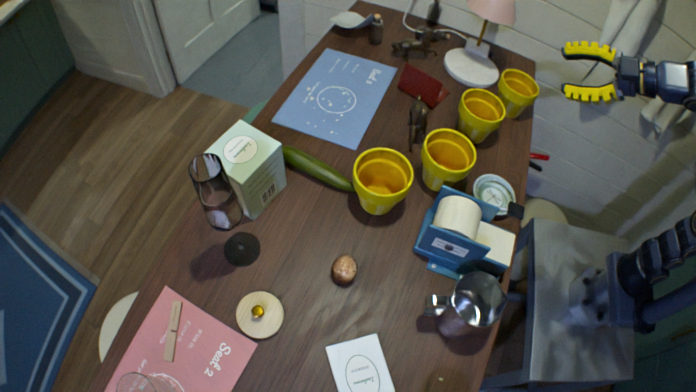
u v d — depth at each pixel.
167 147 1.880
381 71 0.906
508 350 1.441
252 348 0.552
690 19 0.588
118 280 1.474
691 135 0.859
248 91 2.125
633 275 0.617
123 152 1.848
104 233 1.587
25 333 1.235
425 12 1.058
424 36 0.875
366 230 0.680
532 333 0.784
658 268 0.553
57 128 1.926
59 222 1.585
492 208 0.602
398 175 0.678
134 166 1.804
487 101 0.781
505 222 0.707
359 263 0.646
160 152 1.861
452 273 0.642
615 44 0.766
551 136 1.226
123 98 2.073
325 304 0.604
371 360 0.547
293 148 0.715
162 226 1.639
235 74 2.203
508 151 0.805
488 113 0.791
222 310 0.584
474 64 0.937
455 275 0.640
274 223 0.675
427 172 0.695
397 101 0.857
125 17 1.543
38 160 1.783
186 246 0.637
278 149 0.613
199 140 1.915
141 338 0.536
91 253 1.523
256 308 0.555
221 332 0.561
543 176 1.401
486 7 0.727
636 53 0.737
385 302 0.613
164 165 1.818
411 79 0.834
